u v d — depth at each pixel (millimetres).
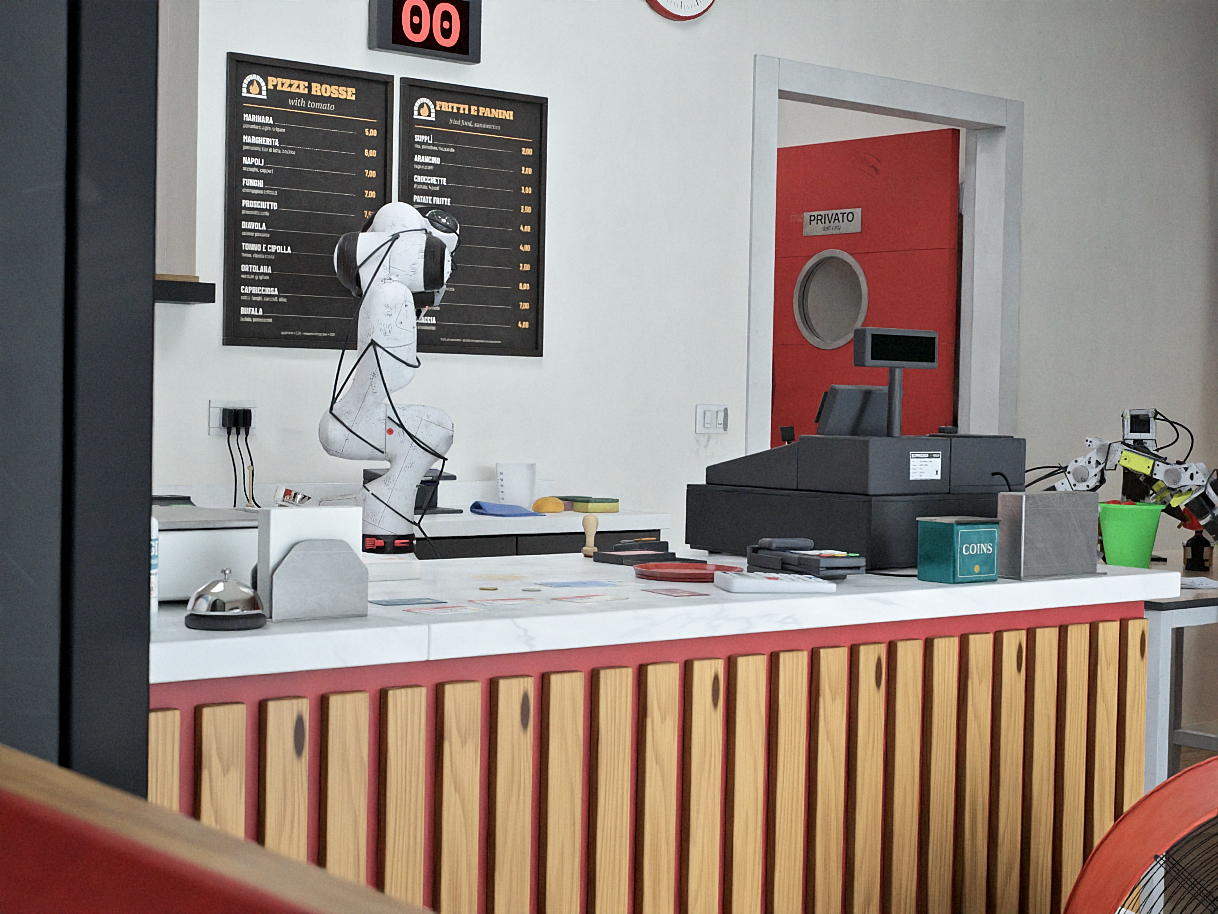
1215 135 6757
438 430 3676
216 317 4333
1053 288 6217
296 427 4473
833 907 2590
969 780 2759
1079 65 6262
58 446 1008
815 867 2568
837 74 5540
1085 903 2429
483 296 4787
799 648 2557
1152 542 4831
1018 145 6062
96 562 1023
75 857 445
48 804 581
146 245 1035
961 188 6166
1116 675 2971
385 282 3586
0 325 986
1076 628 2904
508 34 4816
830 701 2572
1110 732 2966
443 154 4696
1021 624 2849
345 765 2097
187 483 4302
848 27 5580
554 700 2276
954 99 5863
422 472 3698
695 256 5236
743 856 2481
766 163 5375
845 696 2591
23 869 457
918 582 2728
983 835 2783
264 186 4390
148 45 1032
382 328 3576
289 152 4428
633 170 5087
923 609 2624
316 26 4469
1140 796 3022
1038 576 2819
